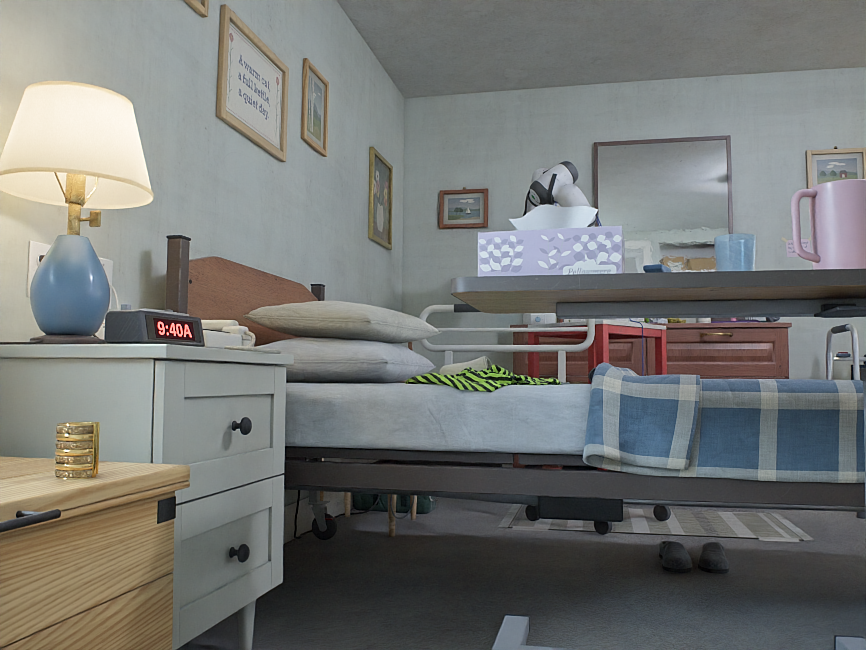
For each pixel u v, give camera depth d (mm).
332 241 3135
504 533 2810
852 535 2762
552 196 3016
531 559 2402
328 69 3093
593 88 4083
